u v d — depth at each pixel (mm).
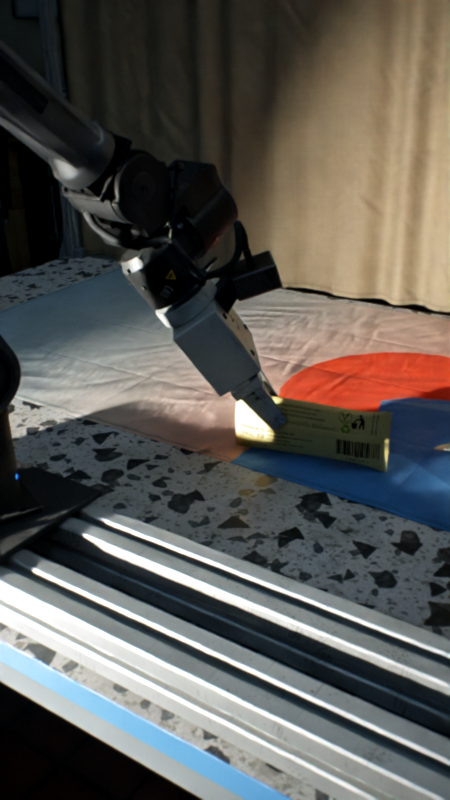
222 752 479
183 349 712
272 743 464
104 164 614
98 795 1402
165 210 660
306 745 444
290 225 1291
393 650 497
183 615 587
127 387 976
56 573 578
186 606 581
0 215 2139
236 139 1280
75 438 858
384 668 493
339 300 1265
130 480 774
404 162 1147
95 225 665
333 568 639
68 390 973
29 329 1179
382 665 493
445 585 616
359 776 428
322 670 525
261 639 548
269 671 483
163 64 1315
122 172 619
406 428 856
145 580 606
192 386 973
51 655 559
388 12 1092
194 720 496
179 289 698
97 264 1504
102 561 629
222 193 715
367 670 511
